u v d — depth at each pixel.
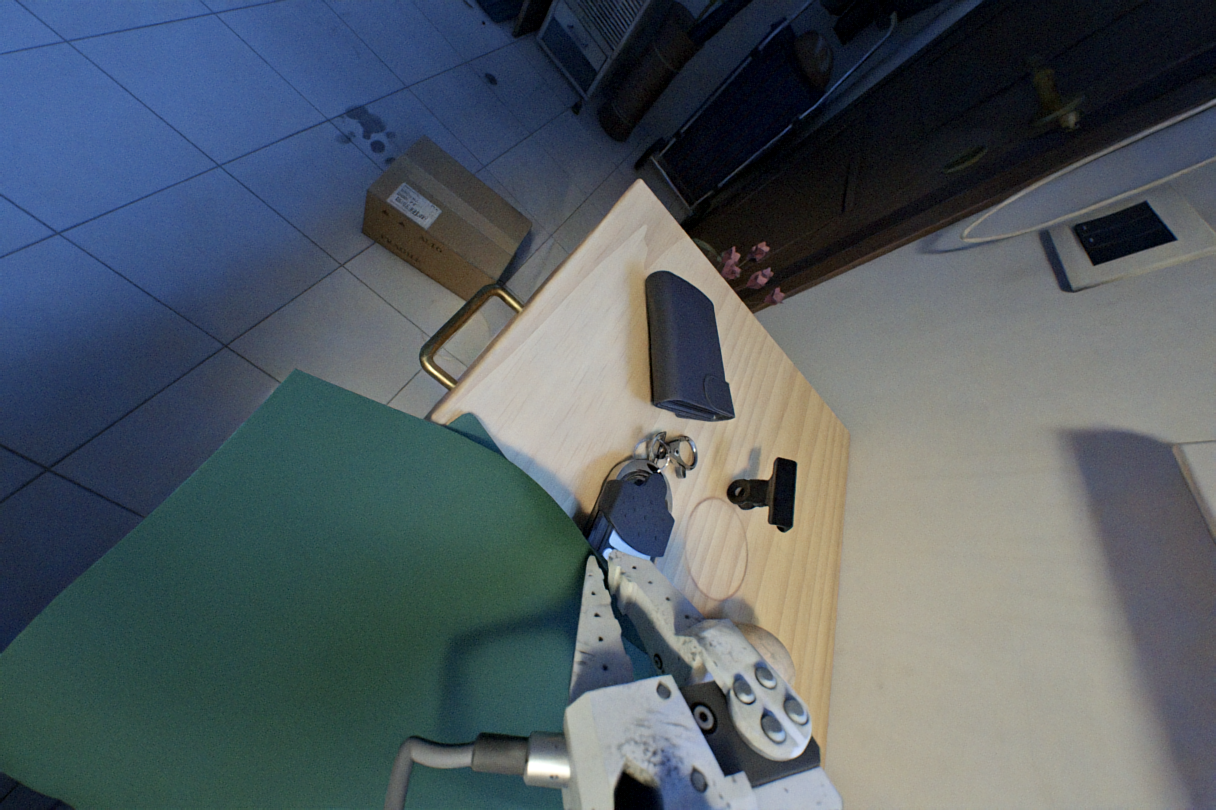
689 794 0.089
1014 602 0.264
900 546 0.335
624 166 1.699
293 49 0.992
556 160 1.457
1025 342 0.372
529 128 1.417
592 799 0.088
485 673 0.151
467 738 0.136
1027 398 0.339
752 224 1.168
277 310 0.832
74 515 0.609
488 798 0.130
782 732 0.099
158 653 0.105
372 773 0.118
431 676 0.140
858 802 0.255
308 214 0.914
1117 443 0.279
